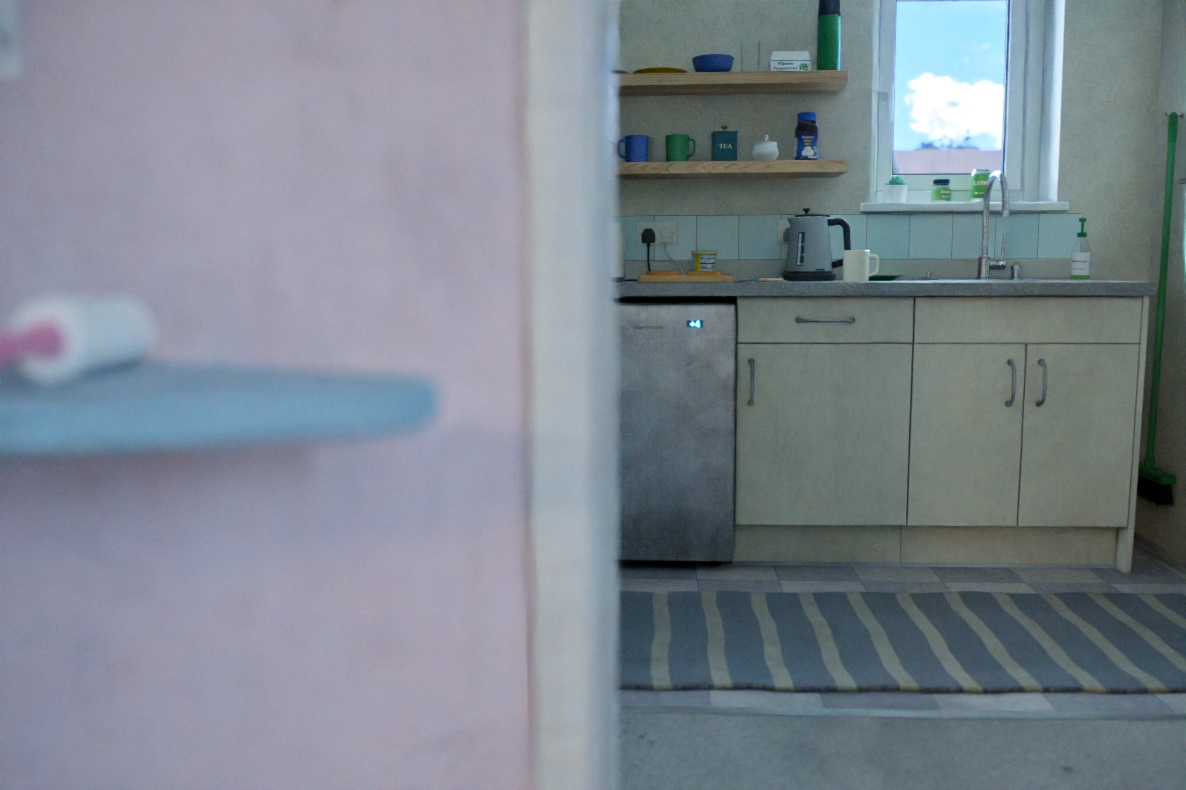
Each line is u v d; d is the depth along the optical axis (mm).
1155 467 3325
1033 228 3377
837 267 3226
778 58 3250
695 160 3431
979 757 1878
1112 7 3269
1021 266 3304
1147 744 1914
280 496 865
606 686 913
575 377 821
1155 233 3325
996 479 2987
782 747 1931
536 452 830
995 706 2099
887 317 2947
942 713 2063
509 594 862
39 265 853
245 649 886
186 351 854
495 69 805
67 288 854
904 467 3002
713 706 2119
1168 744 1912
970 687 2167
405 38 806
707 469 3005
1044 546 3068
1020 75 3499
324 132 821
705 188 3441
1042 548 3070
